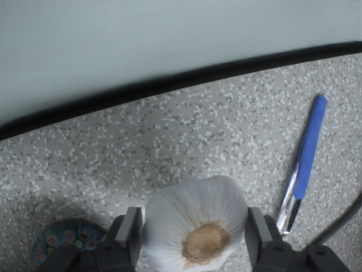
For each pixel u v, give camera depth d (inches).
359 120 9.42
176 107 8.39
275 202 8.95
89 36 3.80
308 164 8.57
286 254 4.60
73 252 4.70
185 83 12.38
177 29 4.65
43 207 7.86
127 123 8.19
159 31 4.51
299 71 8.97
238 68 11.66
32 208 7.81
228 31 5.52
